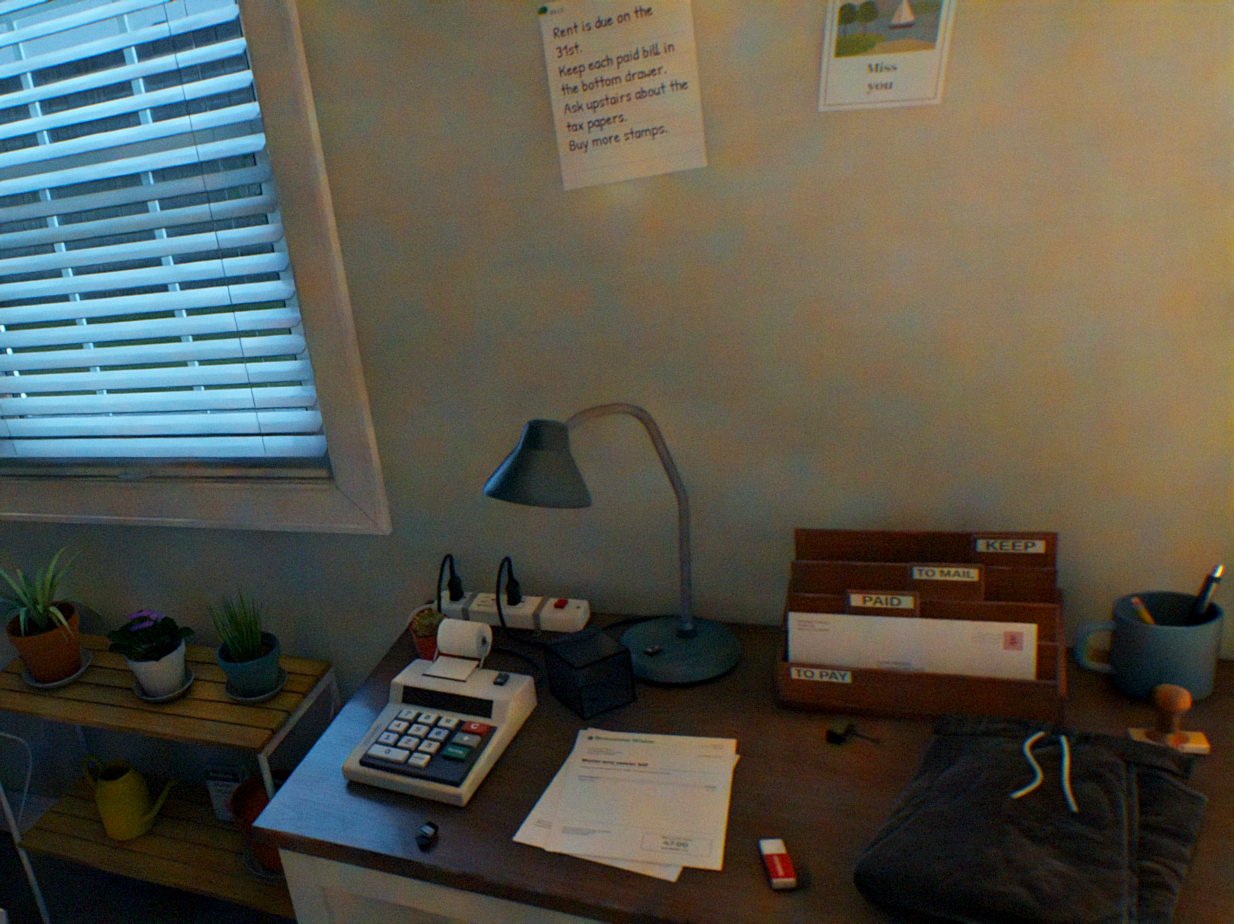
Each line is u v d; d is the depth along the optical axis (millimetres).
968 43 1253
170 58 1777
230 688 2058
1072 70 1224
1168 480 1340
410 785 1467
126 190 1930
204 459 2103
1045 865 1115
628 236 1516
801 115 1358
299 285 1785
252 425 1982
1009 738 1270
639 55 1414
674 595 1709
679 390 1571
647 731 1486
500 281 1630
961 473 1440
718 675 1541
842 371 1458
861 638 1413
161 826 2337
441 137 1583
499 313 1651
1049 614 1349
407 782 1469
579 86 1464
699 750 1427
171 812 2370
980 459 1423
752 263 1455
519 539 1798
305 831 1464
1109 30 1200
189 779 2482
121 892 2618
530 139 1525
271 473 1987
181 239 1915
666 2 1375
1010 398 1378
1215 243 1234
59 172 1989
